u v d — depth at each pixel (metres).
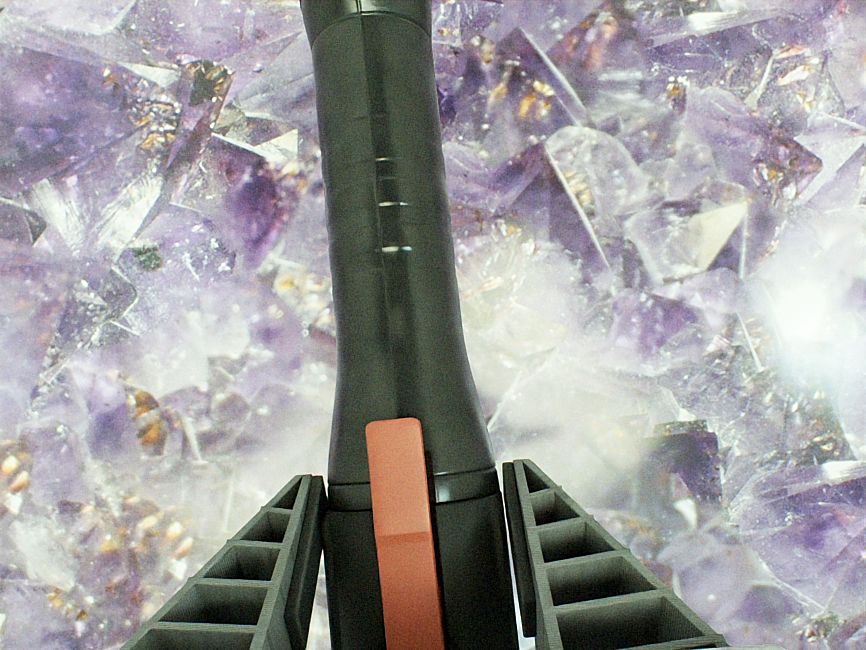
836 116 0.316
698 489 0.315
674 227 0.316
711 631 0.091
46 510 0.316
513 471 0.131
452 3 0.317
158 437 0.316
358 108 0.132
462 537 0.119
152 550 0.316
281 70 0.317
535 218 0.316
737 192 0.316
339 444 0.128
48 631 0.316
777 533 0.315
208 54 0.318
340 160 0.133
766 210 0.316
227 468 0.316
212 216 0.317
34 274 0.317
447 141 0.317
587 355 0.316
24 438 0.317
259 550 0.115
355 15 0.135
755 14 0.317
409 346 0.127
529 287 0.316
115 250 0.317
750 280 0.316
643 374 0.316
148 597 0.316
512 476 0.130
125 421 0.316
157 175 0.317
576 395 0.316
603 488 0.315
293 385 0.316
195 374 0.317
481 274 0.316
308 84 0.317
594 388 0.316
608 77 0.317
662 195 0.316
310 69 0.317
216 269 0.317
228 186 0.317
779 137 0.316
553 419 0.316
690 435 0.315
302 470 0.316
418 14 0.140
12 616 0.316
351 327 0.130
